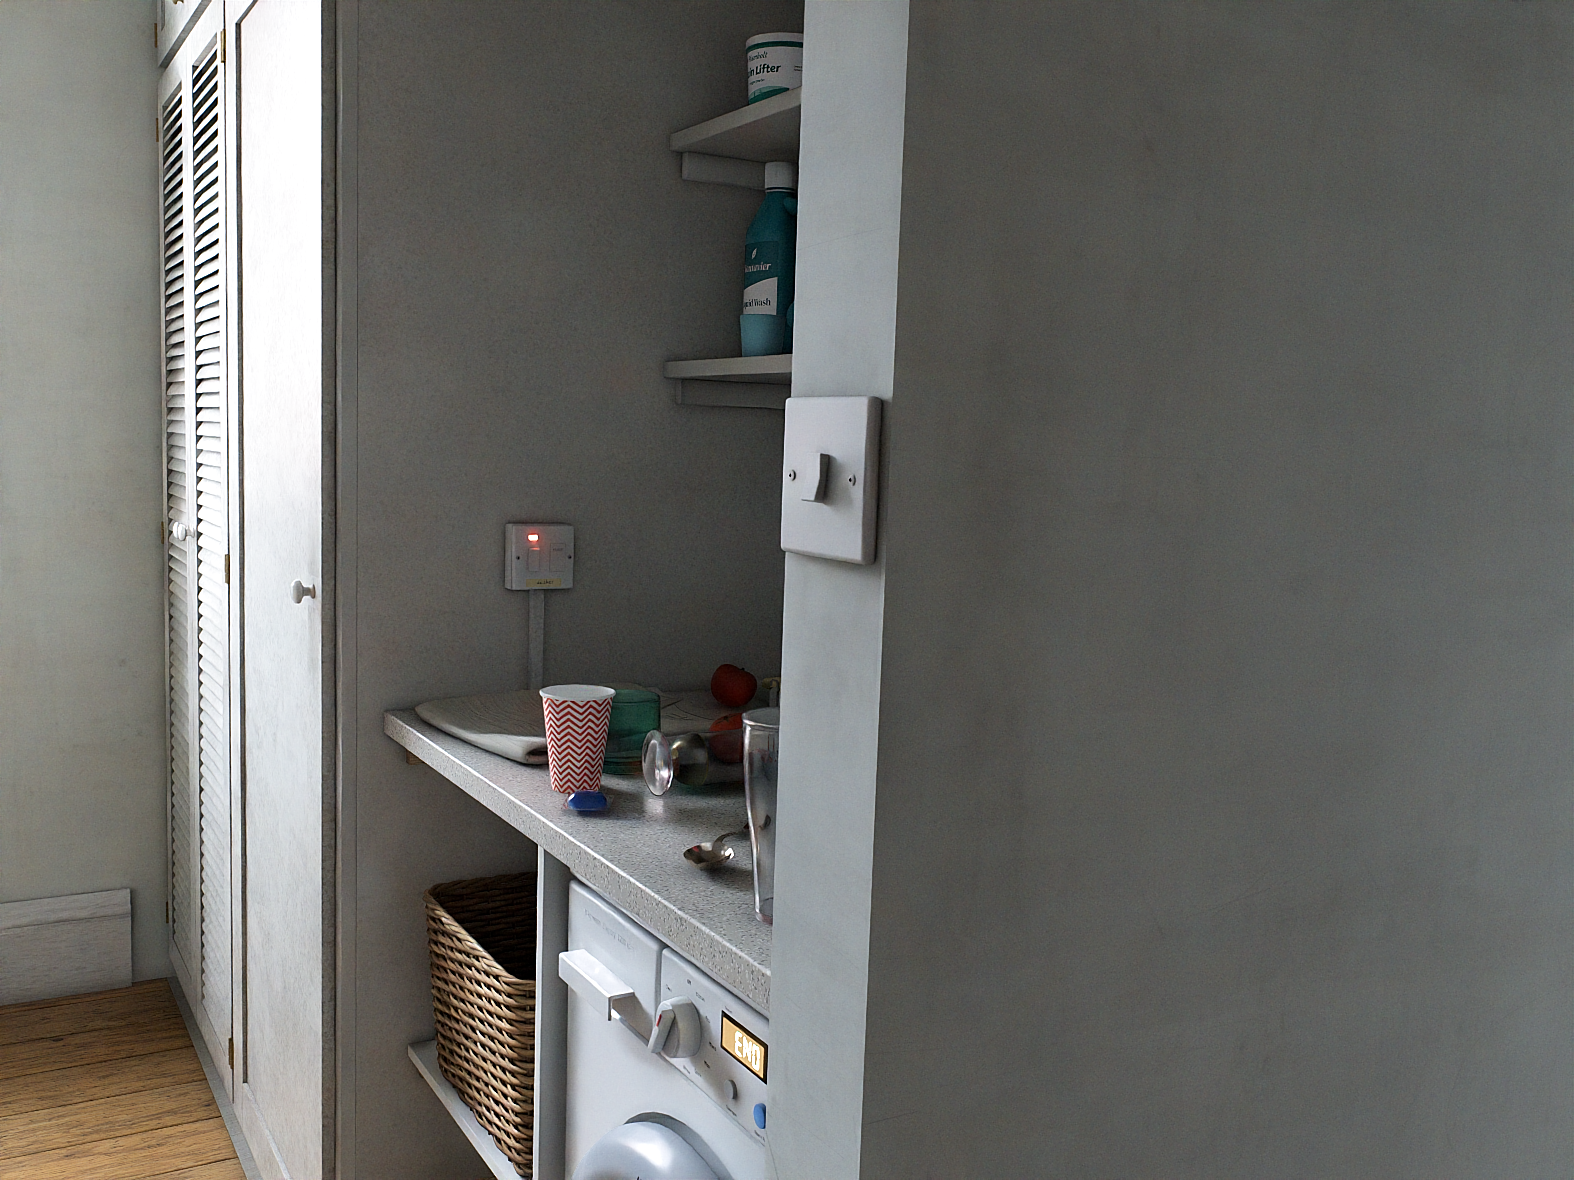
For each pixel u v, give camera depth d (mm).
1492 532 980
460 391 1867
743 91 2023
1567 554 1027
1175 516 828
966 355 740
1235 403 842
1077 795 814
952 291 731
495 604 1924
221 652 2536
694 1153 1195
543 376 1922
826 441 758
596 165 1926
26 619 3038
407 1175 1952
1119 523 806
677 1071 1246
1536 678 1025
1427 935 994
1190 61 794
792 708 813
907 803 753
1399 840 966
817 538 768
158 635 3173
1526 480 993
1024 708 787
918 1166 785
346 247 1775
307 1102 2022
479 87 1835
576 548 1973
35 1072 2772
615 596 2011
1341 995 954
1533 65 946
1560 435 1007
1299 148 845
